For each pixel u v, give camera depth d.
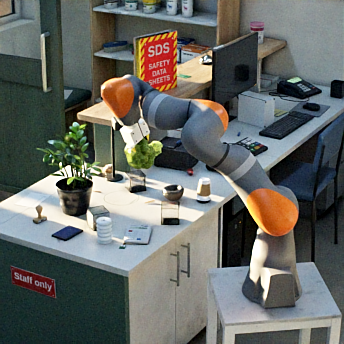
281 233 3.438
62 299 3.851
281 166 5.305
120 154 4.506
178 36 6.293
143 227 3.914
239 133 5.015
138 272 3.757
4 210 4.119
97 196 4.263
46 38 5.104
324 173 5.208
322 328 4.574
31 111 5.353
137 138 3.722
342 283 4.997
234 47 5.032
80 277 3.751
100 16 6.352
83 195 4.022
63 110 5.256
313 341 4.464
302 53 5.874
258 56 5.565
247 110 5.171
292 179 5.128
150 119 3.499
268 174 4.686
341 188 5.862
